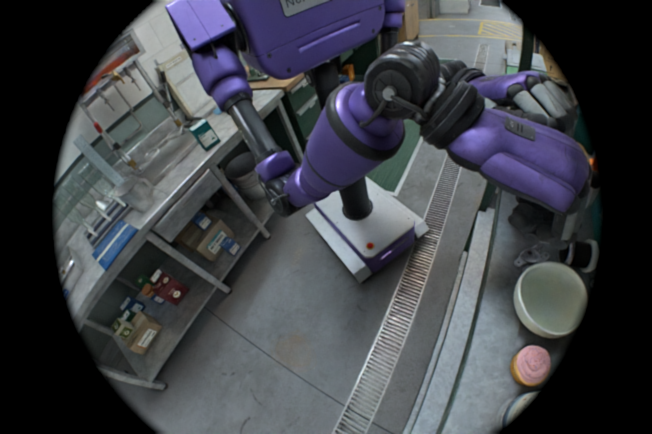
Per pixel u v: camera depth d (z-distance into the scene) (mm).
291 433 1103
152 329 1405
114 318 1589
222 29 542
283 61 695
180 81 1519
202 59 580
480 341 364
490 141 257
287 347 1387
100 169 1338
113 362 1569
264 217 1845
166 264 1812
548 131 267
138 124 1470
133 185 1023
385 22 815
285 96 1684
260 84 1759
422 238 1597
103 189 1353
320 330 1403
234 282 1766
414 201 1797
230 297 1695
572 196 219
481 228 1004
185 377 1403
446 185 1816
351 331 1356
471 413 307
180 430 1192
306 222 1944
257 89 1744
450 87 271
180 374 1422
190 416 1243
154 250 1784
